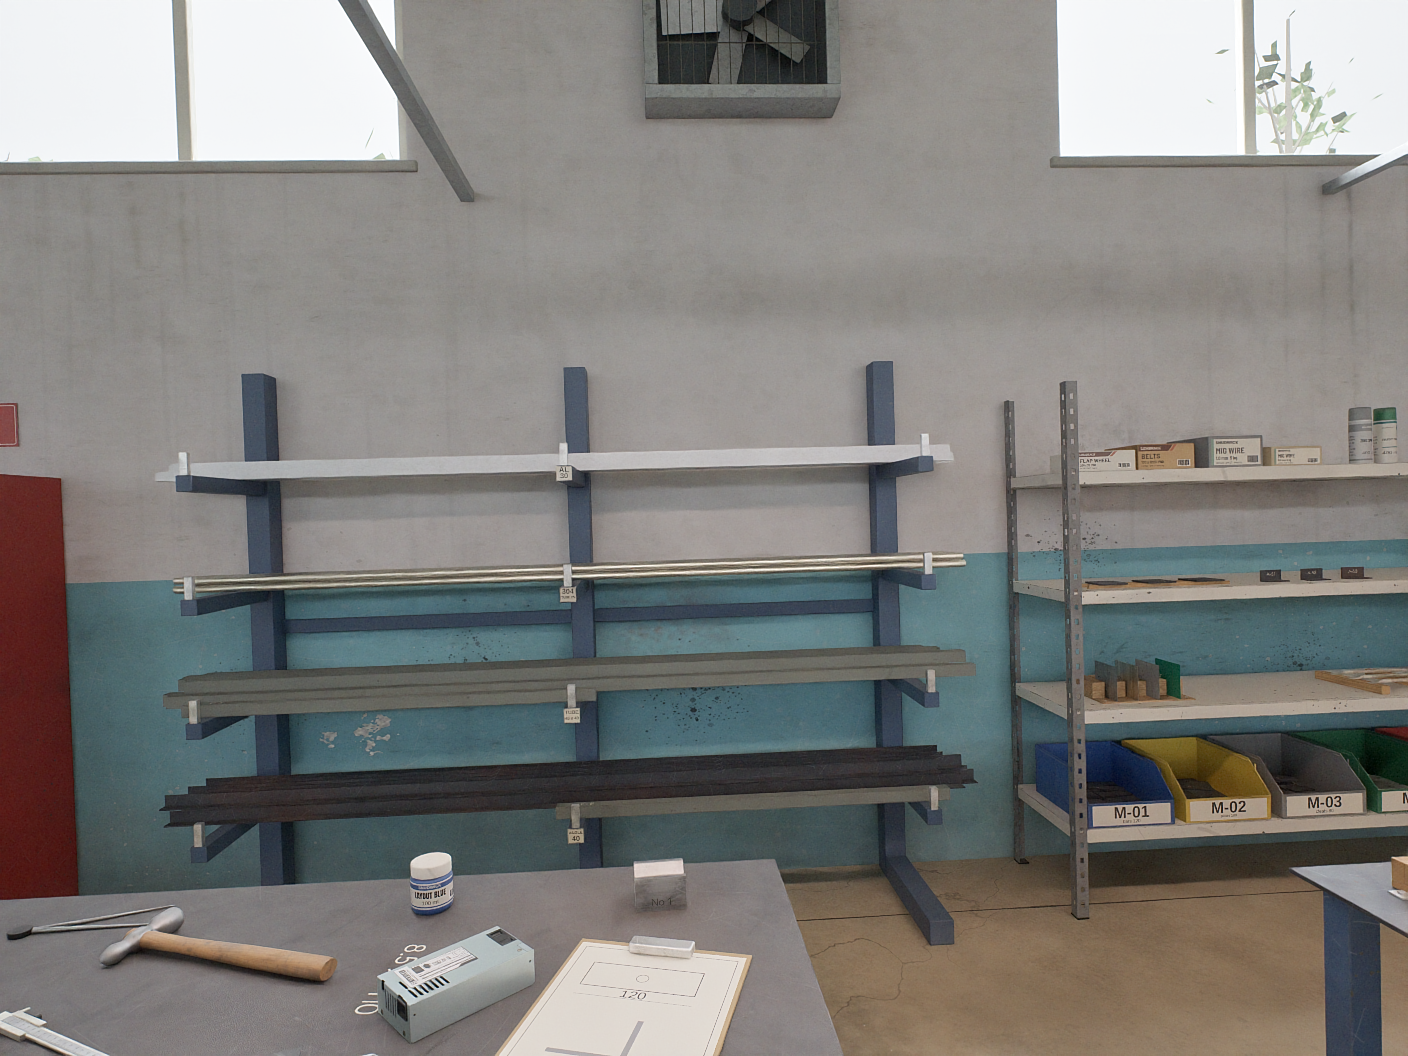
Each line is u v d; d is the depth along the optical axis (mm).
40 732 2889
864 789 2743
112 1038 876
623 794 2814
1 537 2743
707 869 1251
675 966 975
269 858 2983
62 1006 938
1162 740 3161
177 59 3147
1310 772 3049
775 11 3155
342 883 1240
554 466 2841
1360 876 1271
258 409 2958
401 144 3187
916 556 2915
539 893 1187
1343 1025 1249
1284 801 2797
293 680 2796
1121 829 2759
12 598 2782
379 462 2840
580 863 3046
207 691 2780
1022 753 3225
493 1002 917
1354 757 2904
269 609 2970
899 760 2954
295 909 1160
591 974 964
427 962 932
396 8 3178
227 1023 896
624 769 2942
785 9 3157
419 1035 857
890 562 2917
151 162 3016
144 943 1047
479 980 906
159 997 951
